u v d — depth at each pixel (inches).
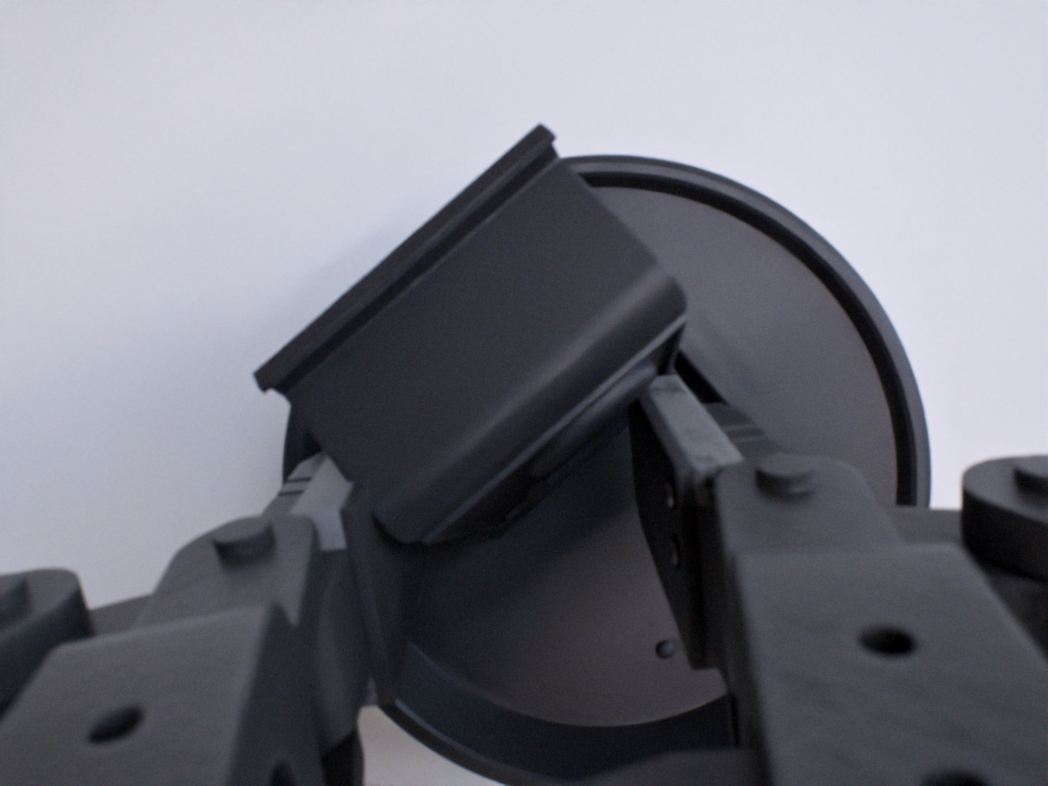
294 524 2.70
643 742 4.87
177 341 6.25
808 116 6.17
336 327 3.06
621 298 3.09
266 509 3.39
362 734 6.30
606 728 4.99
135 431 6.27
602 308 3.09
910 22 6.15
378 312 3.24
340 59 6.19
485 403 3.11
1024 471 2.26
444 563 4.99
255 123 6.21
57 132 6.23
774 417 4.68
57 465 6.28
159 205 6.23
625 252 3.11
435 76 6.19
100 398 6.26
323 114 6.20
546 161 3.21
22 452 6.28
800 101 6.17
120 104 6.22
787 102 6.17
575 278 3.13
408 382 3.18
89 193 6.23
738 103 6.17
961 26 6.15
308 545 2.52
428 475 3.11
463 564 4.99
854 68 6.16
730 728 2.68
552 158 3.22
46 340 6.26
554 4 6.17
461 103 6.19
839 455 4.68
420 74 6.19
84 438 6.27
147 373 6.26
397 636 3.31
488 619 5.00
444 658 5.00
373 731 6.30
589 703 5.00
